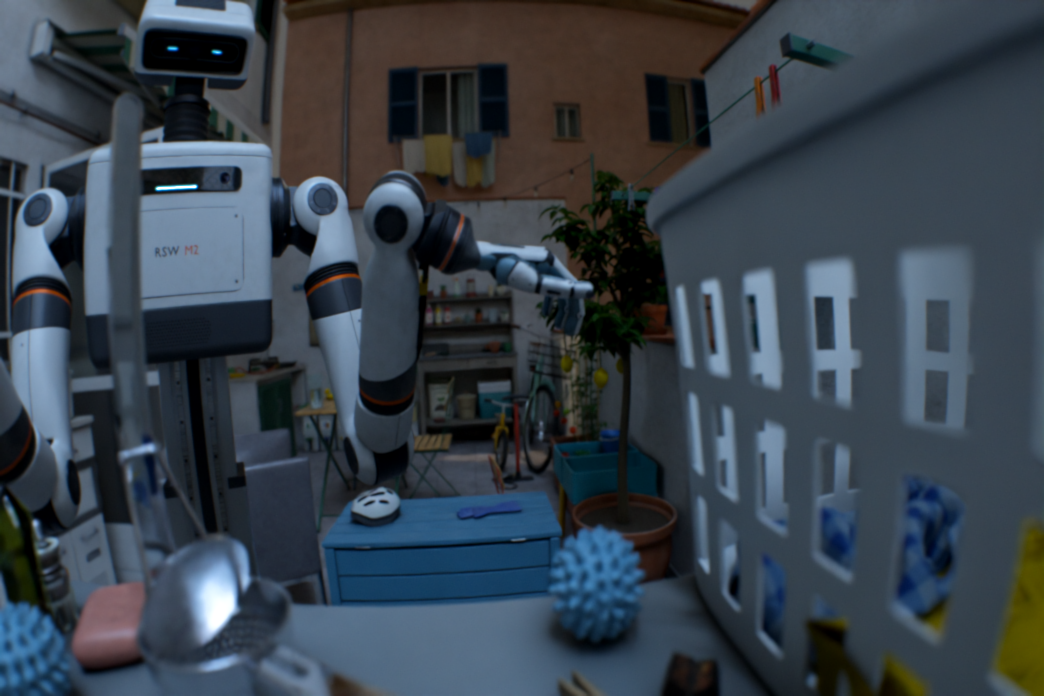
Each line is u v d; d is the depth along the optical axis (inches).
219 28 20.49
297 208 25.65
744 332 9.27
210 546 8.96
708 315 340.74
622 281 75.16
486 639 12.59
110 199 8.73
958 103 3.37
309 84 297.68
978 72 2.97
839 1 33.43
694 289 11.45
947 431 4.34
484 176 309.22
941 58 3.23
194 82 22.61
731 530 16.30
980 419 3.80
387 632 12.86
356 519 72.38
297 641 12.10
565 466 97.07
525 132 316.23
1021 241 2.96
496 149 315.61
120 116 8.80
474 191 317.08
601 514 85.71
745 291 9.12
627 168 325.07
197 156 21.13
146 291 20.20
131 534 79.02
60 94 69.30
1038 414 10.16
